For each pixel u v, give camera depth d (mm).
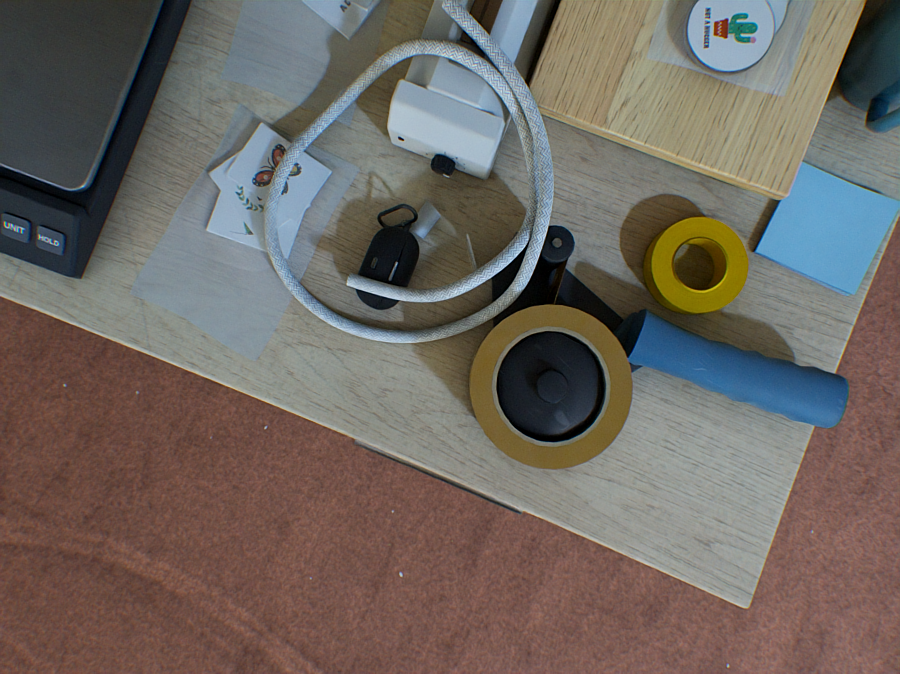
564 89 413
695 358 421
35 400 1358
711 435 462
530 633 1342
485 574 1347
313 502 1352
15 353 1363
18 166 427
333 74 474
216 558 1344
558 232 415
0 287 463
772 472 461
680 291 447
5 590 1337
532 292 464
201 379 1364
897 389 1378
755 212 471
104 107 430
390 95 473
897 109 413
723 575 457
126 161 457
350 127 472
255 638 1336
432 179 470
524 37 428
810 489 1364
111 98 430
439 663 1337
